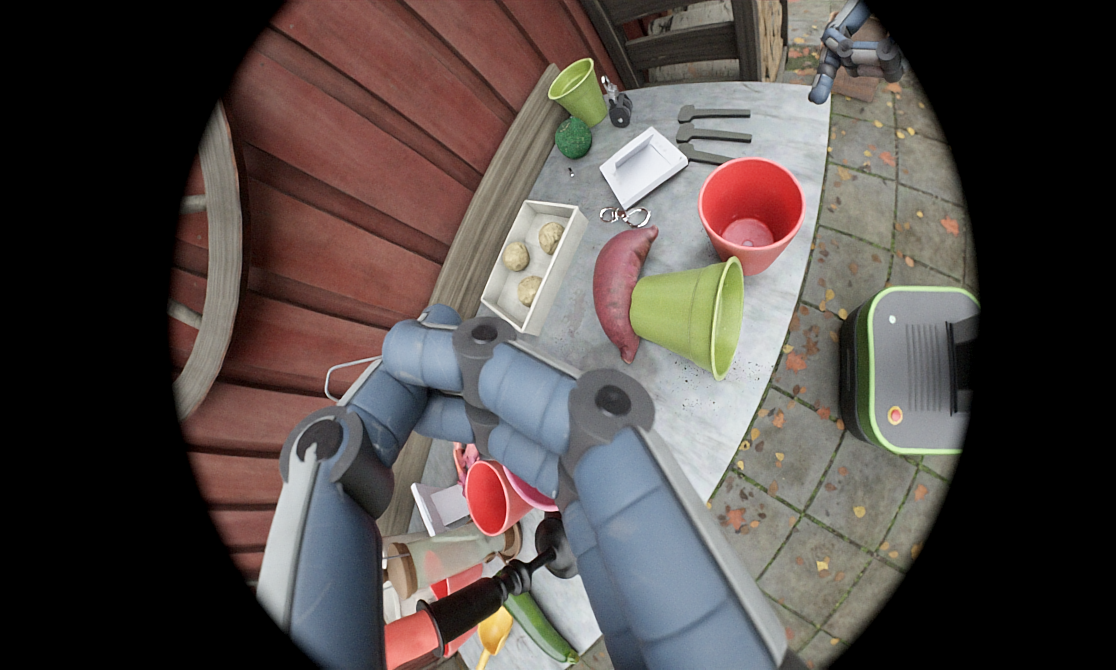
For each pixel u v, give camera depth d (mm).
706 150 333
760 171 208
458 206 483
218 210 147
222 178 140
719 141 322
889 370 424
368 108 298
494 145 486
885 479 466
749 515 734
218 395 208
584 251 430
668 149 348
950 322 309
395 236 422
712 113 329
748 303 263
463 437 65
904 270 547
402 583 204
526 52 451
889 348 434
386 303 436
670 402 293
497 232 548
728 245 207
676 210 345
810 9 835
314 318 334
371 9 213
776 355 233
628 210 382
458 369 53
